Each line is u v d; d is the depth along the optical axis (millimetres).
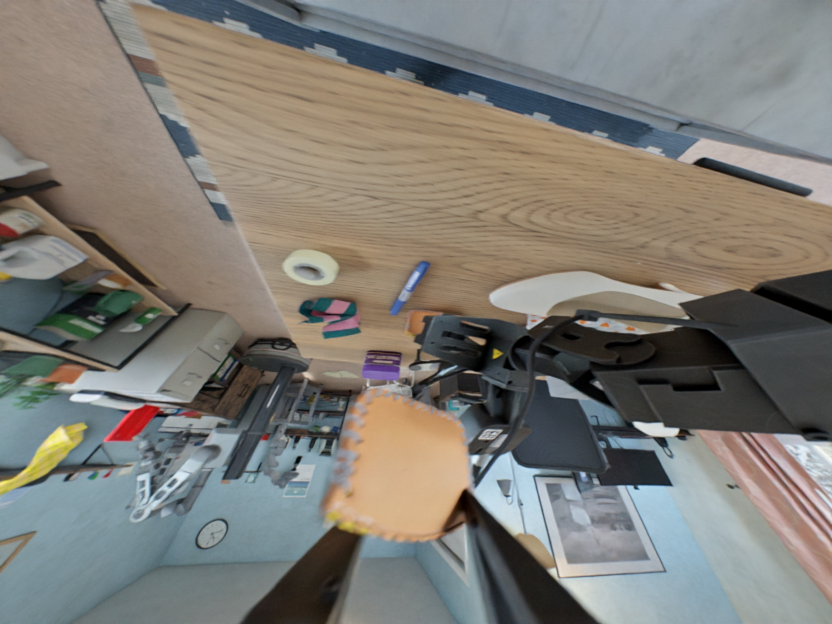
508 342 192
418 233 236
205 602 2041
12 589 1370
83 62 592
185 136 726
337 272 294
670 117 546
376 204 209
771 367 75
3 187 790
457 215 216
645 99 256
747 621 1849
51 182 860
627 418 119
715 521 2118
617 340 120
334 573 70
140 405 1470
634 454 2439
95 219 1021
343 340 485
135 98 652
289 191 201
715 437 2163
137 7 118
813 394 76
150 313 1416
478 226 226
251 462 3368
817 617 1600
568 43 223
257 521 2977
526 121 153
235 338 1906
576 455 1043
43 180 871
